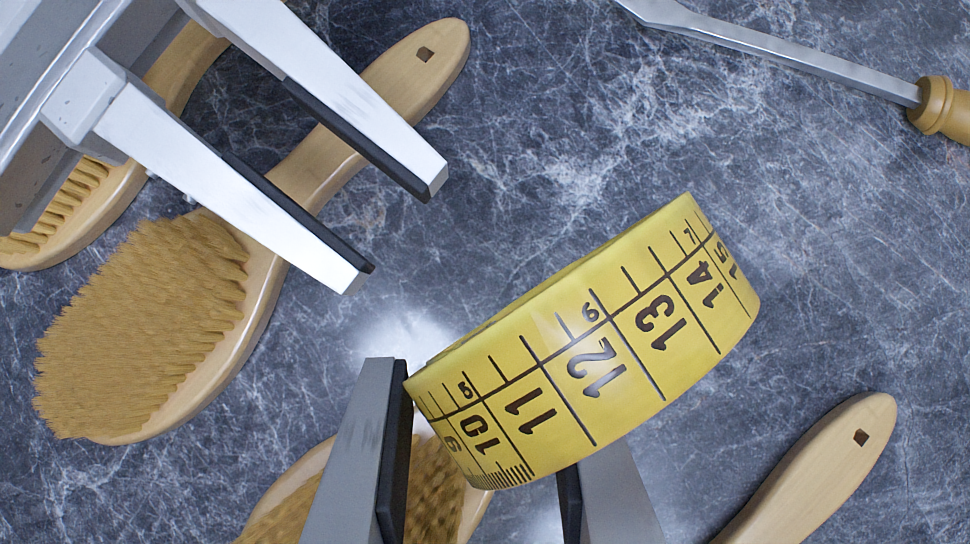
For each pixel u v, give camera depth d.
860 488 0.241
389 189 0.262
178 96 0.260
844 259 0.253
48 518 0.249
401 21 0.271
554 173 0.261
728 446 0.246
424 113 0.261
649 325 0.081
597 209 0.258
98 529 0.248
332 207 0.262
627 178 0.260
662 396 0.080
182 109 0.267
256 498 0.248
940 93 0.235
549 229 0.258
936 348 0.247
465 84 0.266
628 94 0.264
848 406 0.236
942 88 0.235
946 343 0.247
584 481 0.089
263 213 0.111
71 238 0.251
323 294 0.257
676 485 0.244
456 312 0.255
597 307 0.081
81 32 0.111
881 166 0.257
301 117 0.267
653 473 0.245
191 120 0.268
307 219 0.112
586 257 0.133
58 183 0.137
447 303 0.256
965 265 0.251
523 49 0.268
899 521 0.239
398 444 0.100
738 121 0.261
